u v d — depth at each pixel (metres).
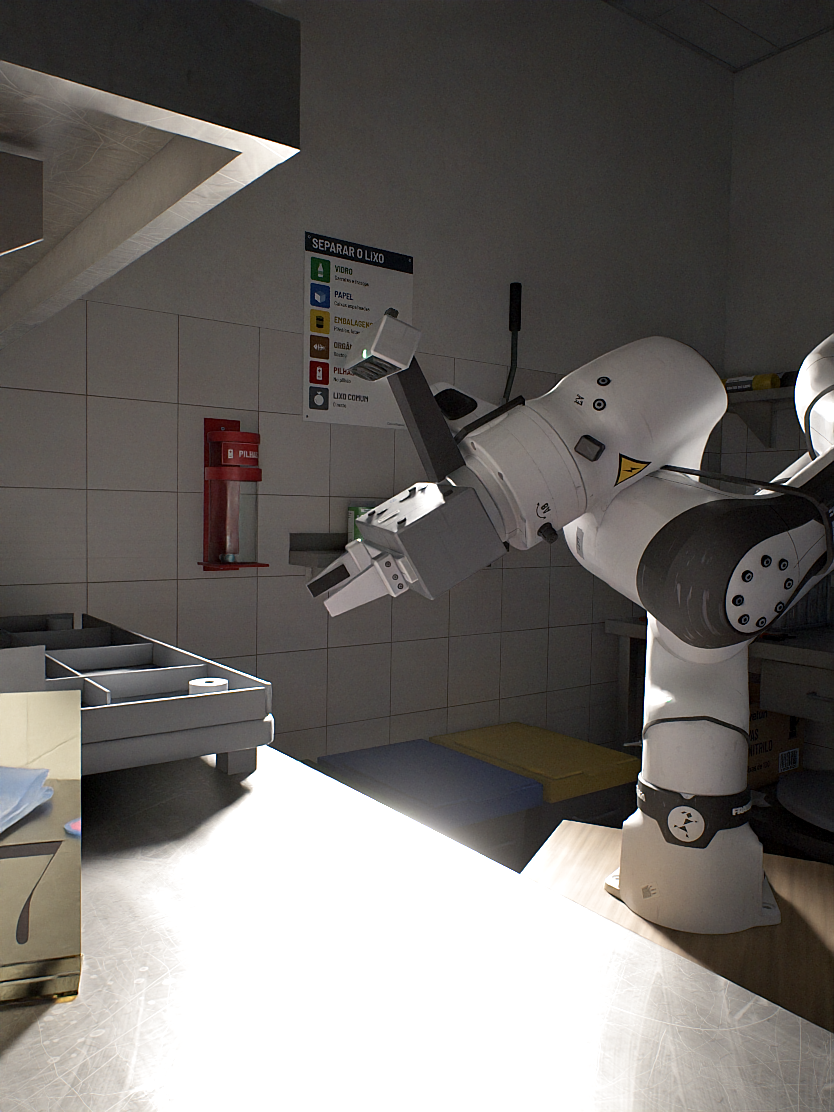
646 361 0.567
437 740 2.120
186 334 1.756
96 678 1.014
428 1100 0.430
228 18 0.192
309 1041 0.476
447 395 0.590
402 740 2.138
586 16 2.387
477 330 2.213
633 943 0.592
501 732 2.174
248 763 0.961
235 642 1.856
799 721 2.491
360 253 1.989
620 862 0.968
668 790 0.908
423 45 2.066
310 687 1.973
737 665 0.943
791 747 2.472
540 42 2.290
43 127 0.260
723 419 2.857
